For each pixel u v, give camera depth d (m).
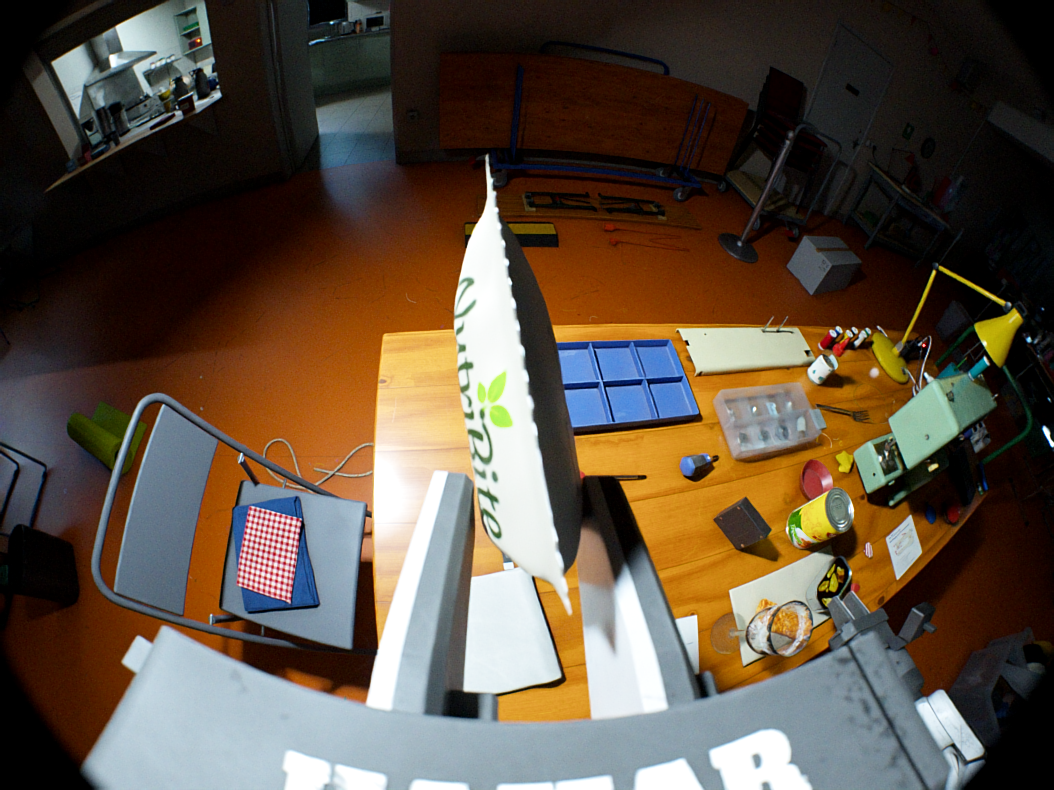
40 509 0.744
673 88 2.016
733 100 2.054
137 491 0.421
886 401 0.720
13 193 1.030
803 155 2.049
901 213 3.118
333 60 3.578
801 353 0.741
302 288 1.752
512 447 0.066
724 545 0.509
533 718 0.355
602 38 1.908
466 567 0.071
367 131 3.008
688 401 0.648
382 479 0.525
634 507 0.539
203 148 1.899
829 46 1.632
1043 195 2.080
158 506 0.458
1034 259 3.608
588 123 2.248
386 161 2.598
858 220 3.020
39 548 0.534
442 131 2.176
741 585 0.472
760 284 2.164
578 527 0.070
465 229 2.044
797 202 3.150
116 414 1.175
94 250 1.943
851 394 0.715
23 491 0.737
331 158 2.645
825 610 0.411
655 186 2.722
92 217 1.769
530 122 2.210
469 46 1.893
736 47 1.866
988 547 1.108
